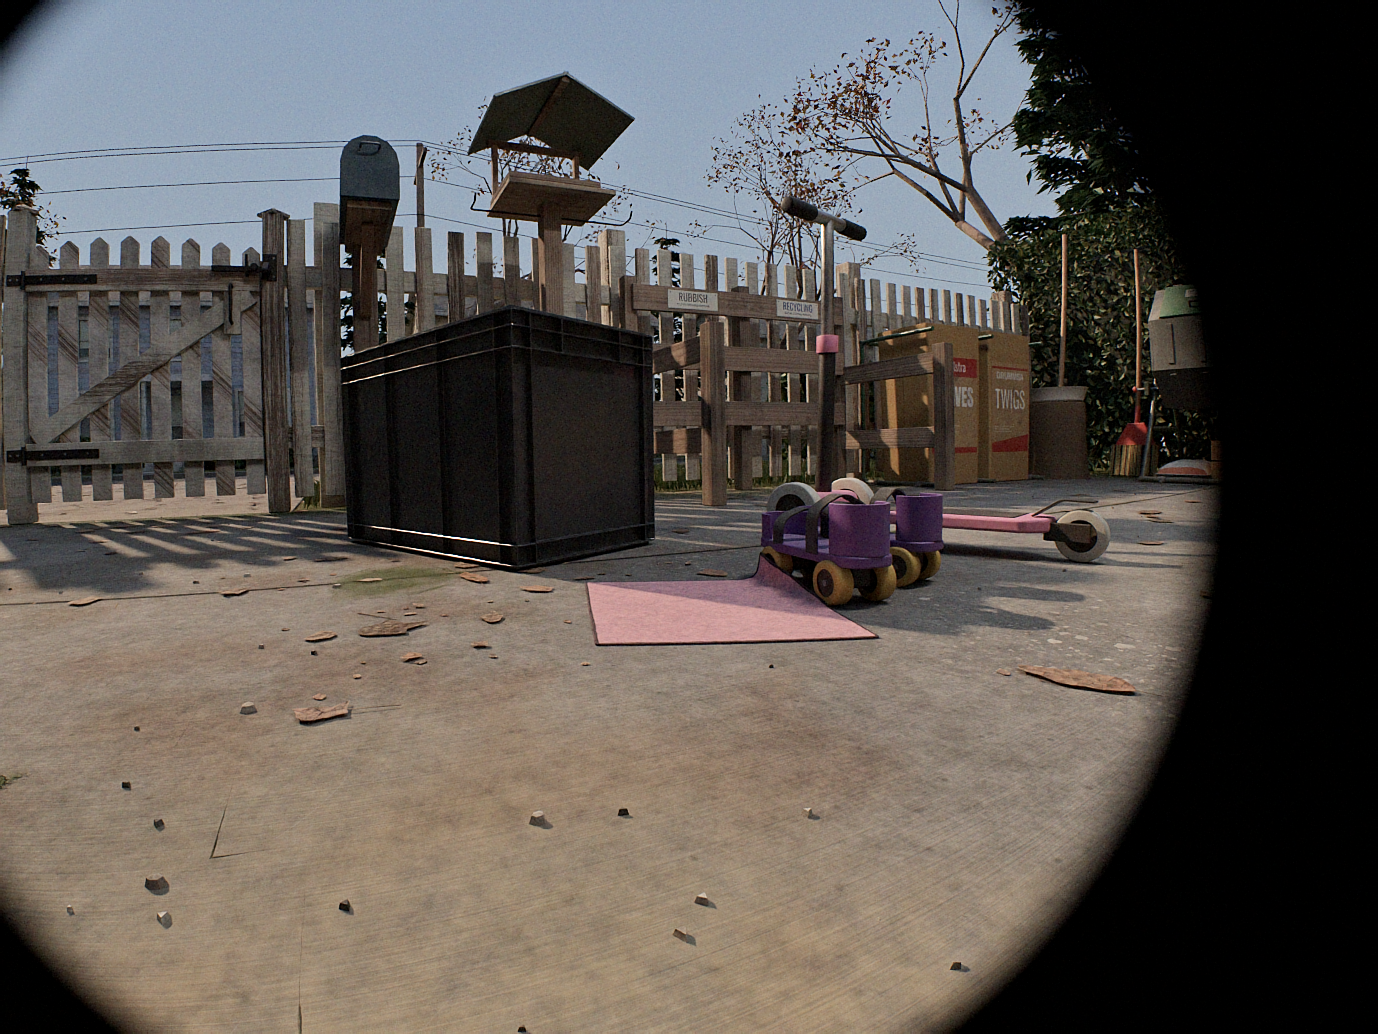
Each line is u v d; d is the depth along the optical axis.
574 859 0.269
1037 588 0.715
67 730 0.391
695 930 0.220
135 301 2.041
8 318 1.879
